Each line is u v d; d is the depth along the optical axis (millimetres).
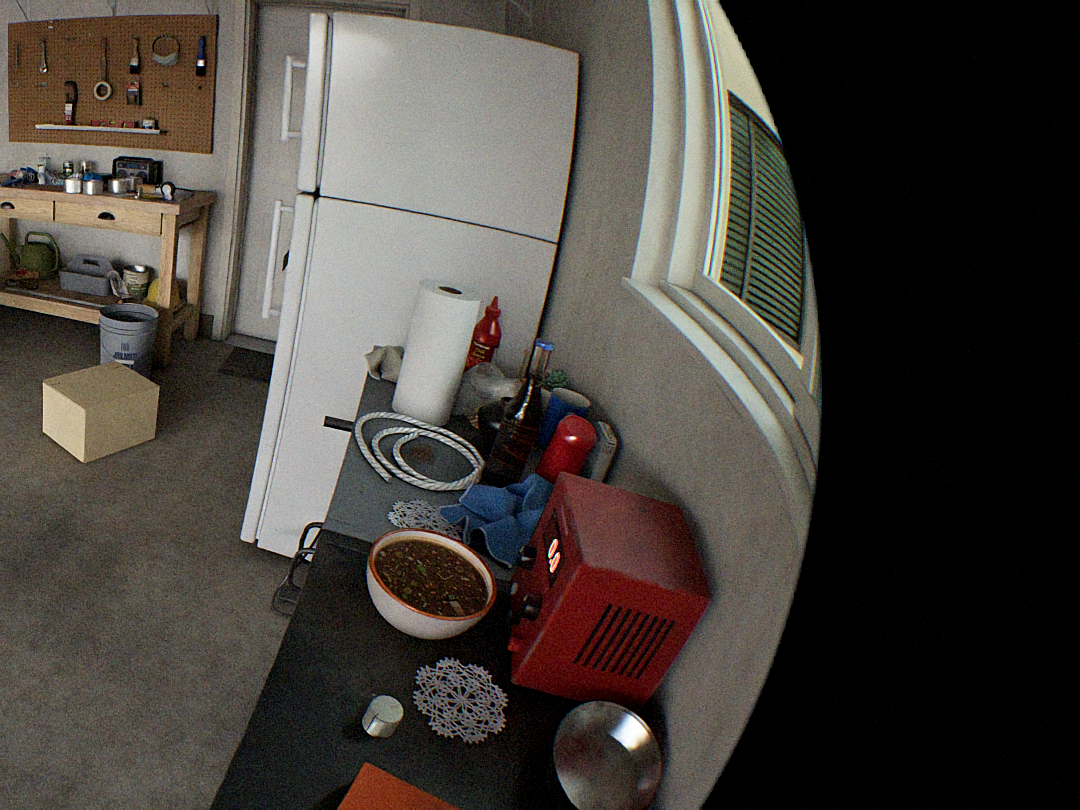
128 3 3252
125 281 3748
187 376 3303
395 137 1325
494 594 528
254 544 2055
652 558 384
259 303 3710
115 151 3681
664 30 540
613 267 850
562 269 1207
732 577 311
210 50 3105
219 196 3444
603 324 879
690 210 622
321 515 1817
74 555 2030
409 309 1463
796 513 186
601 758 358
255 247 3592
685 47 505
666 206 672
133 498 2317
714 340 503
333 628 582
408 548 624
